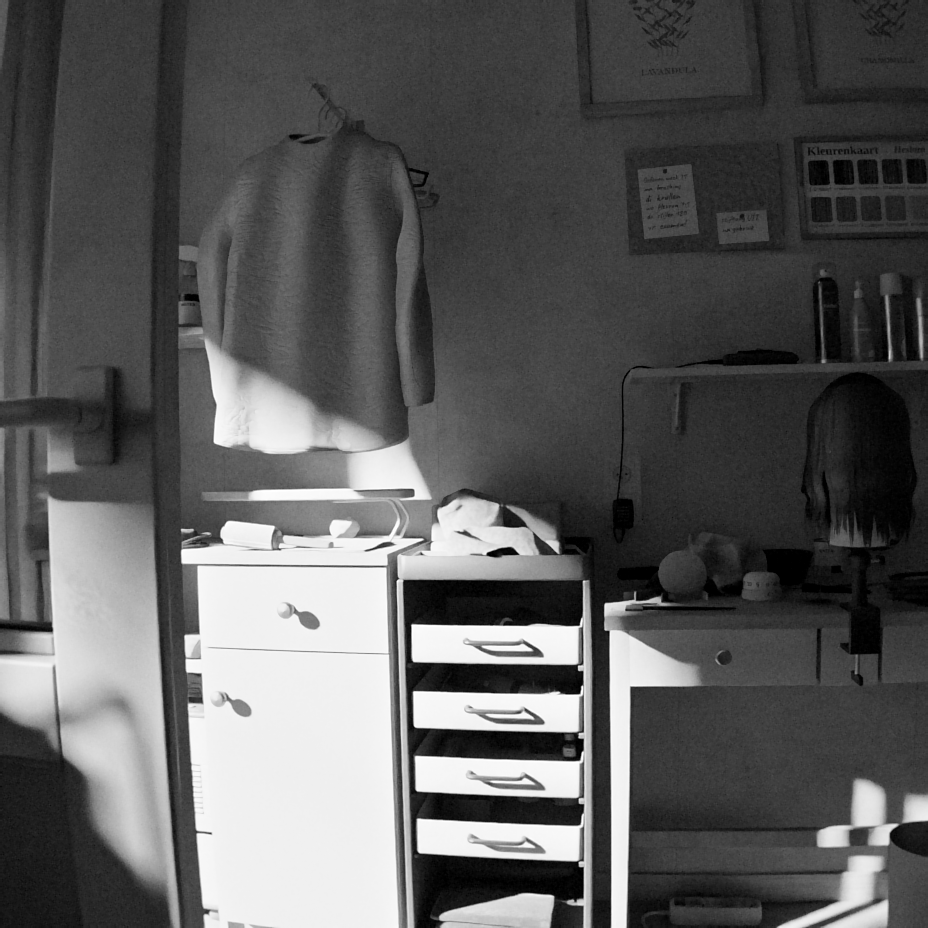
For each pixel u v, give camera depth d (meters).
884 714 1.708
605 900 1.803
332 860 1.574
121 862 0.549
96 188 0.552
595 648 1.820
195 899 0.607
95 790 0.552
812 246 1.738
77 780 0.555
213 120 1.985
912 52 1.684
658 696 1.796
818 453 1.273
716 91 1.764
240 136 1.972
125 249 0.547
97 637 0.551
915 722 1.695
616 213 1.813
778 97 1.749
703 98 1.757
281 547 1.706
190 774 0.616
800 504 1.744
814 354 1.738
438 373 1.883
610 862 1.812
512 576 1.468
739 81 1.755
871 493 1.207
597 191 1.821
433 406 1.885
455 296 1.877
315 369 1.590
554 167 1.837
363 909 1.563
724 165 1.759
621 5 1.800
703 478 1.780
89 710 0.552
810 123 1.737
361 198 1.604
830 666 1.351
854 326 1.628
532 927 1.486
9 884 0.608
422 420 1.890
